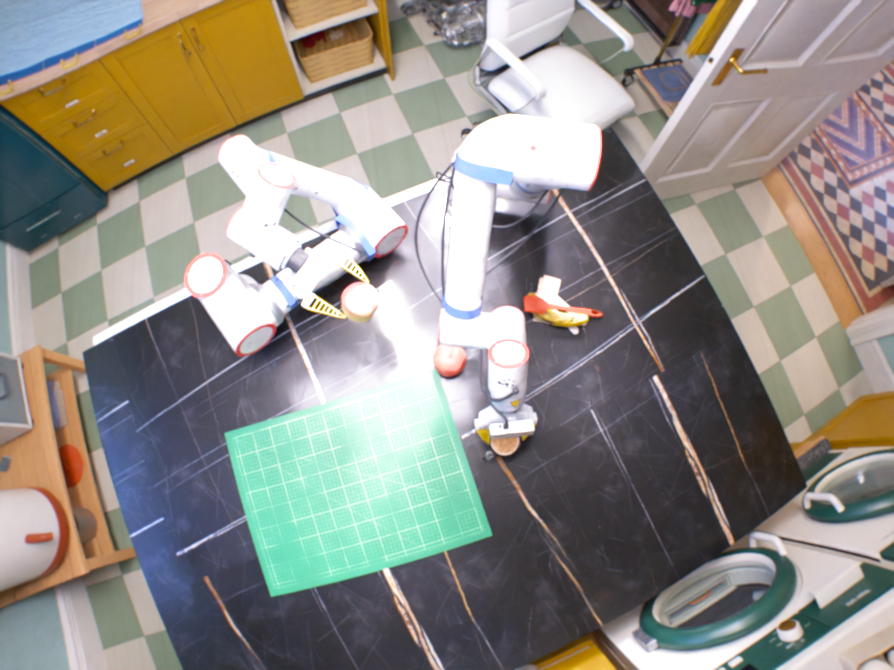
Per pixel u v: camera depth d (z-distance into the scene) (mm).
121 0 1449
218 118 2101
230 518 1114
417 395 1209
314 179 1058
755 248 2188
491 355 911
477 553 1110
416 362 1234
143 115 1821
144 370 1210
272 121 2328
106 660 1599
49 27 1412
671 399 1219
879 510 983
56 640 1457
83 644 1536
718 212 2236
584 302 1286
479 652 1040
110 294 2059
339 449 1169
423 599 1076
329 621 1053
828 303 2121
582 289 1296
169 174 2242
